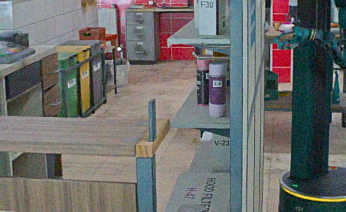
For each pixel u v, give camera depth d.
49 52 3.860
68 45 6.122
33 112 3.793
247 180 1.951
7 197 2.035
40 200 2.017
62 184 1.990
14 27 5.254
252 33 2.060
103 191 1.972
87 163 4.751
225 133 2.505
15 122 2.188
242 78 1.873
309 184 3.511
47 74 3.807
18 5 5.319
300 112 3.482
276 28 5.138
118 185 1.959
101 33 6.681
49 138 1.990
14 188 2.023
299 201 3.406
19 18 5.350
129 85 7.476
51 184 1.997
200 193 2.439
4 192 2.033
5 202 2.041
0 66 3.285
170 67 8.557
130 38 8.717
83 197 1.988
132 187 1.952
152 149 1.903
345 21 3.292
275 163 4.653
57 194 2.001
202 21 2.479
